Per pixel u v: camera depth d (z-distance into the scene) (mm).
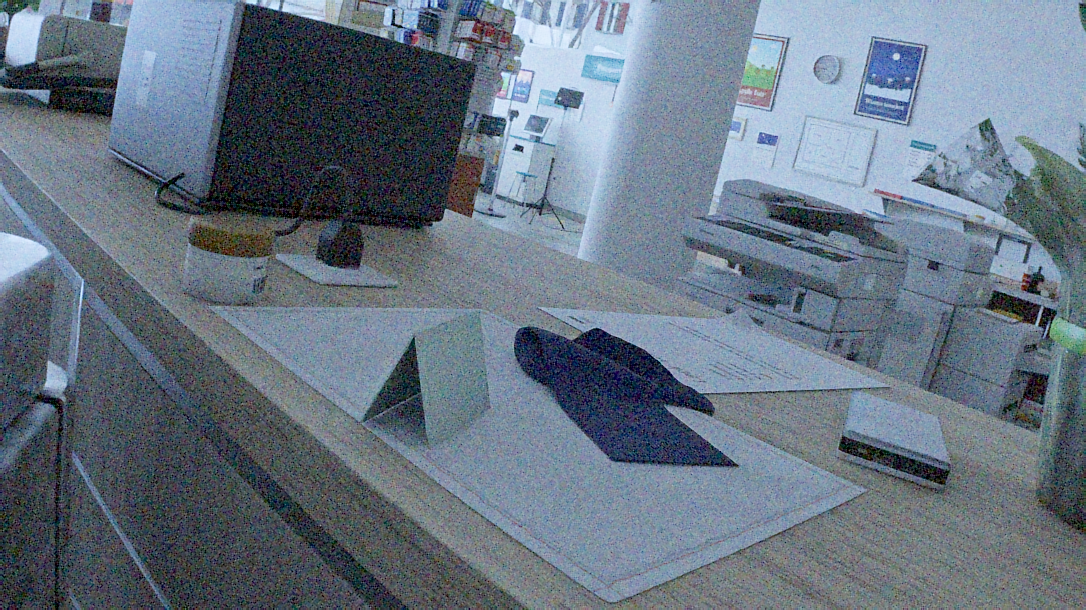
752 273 3190
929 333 3088
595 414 491
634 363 582
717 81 5716
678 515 379
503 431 435
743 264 2701
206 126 825
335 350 500
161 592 550
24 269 430
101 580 655
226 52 801
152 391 554
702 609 300
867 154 8661
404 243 932
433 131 1017
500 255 1006
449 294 730
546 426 458
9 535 406
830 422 604
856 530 406
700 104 5719
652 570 321
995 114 7666
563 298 835
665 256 5943
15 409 433
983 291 3328
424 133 1008
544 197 10035
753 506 409
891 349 3198
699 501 401
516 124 12469
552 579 299
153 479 555
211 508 485
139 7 1005
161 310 508
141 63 982
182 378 482
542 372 528
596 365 534
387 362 502
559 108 11864
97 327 648
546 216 11197
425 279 768
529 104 12286
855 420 546
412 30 5592
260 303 561
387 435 393
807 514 413
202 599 498
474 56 5373
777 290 3022
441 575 309
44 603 481
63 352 727
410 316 622
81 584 703
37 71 1458
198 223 529
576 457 423
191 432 505
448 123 1029
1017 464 600
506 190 11871
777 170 9449
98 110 1604
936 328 3068
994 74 7659
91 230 644
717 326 876
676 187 5831
